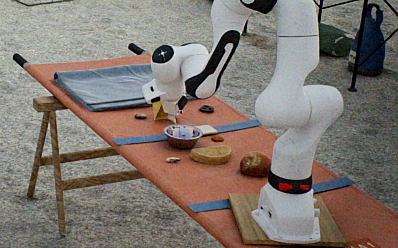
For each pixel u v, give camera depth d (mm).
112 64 3950
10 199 3900
